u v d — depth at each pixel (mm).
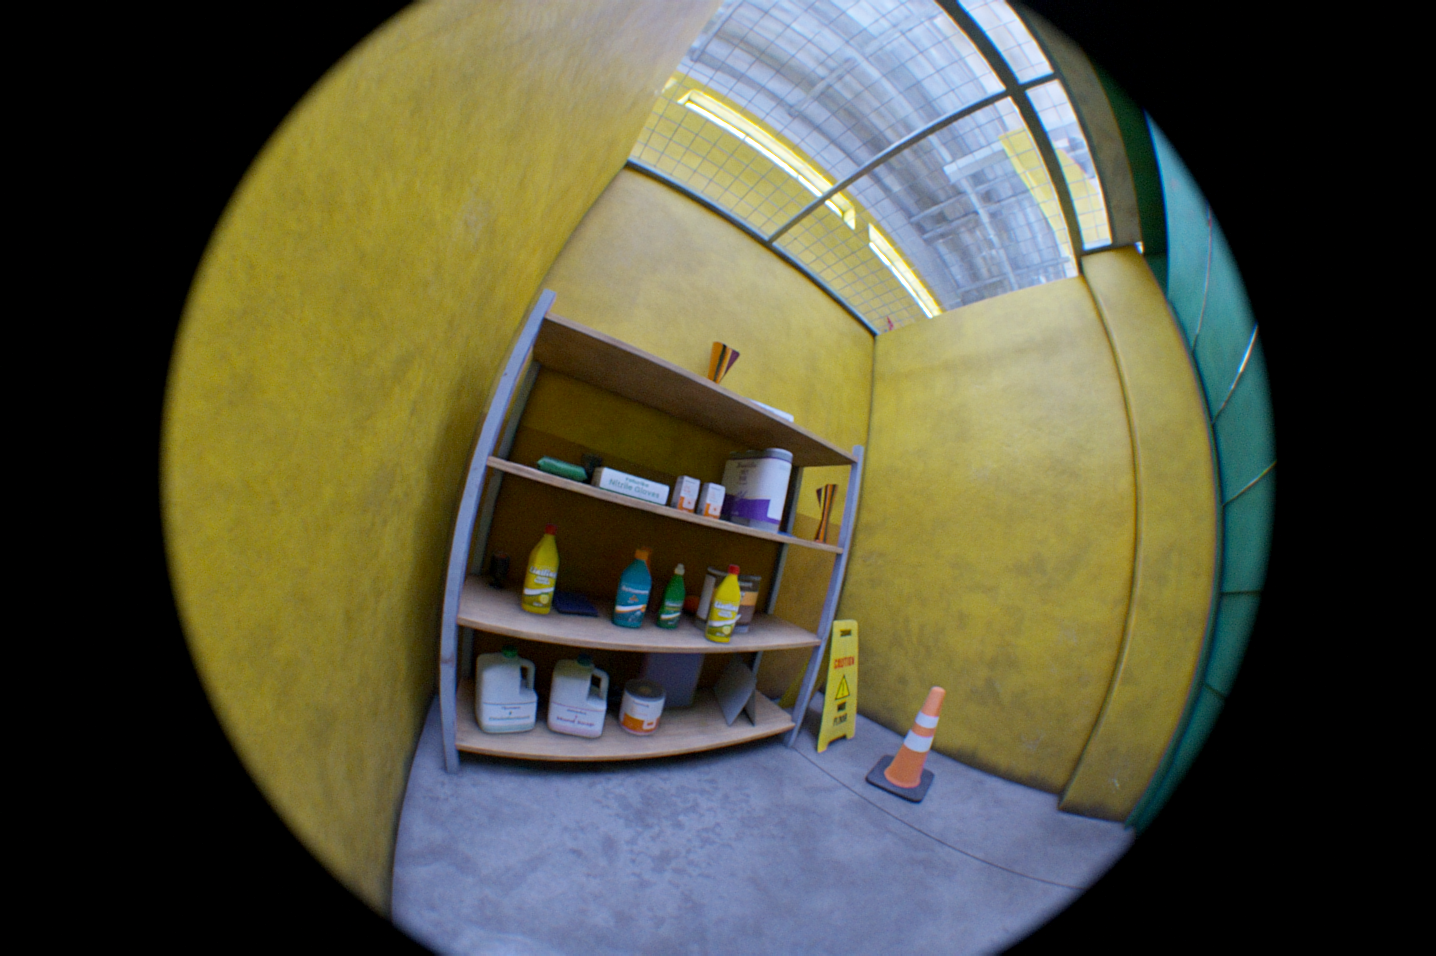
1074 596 755
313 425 165
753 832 583
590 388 1137
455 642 562
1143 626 384
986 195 2340
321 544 200
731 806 698
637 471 1226
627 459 1207
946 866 308
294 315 94
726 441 1442
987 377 1364
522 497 1000
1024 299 1166
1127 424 656
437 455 612
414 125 98
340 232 104
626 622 898
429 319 364
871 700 1405
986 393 1360
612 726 871
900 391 1884
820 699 1608
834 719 1156
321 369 157
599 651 1104
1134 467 614
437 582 780
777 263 1680
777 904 303
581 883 294
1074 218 595
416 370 386
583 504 1114
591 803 586
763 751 1047
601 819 535
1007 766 657
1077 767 367
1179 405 361
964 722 946
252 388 67
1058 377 994
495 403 640
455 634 559
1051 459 996
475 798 419
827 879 377
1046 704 668
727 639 967
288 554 134
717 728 1009
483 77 117
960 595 1236
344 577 254
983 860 267
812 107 1917
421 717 551
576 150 538
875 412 2029
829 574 1790
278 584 111
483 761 570
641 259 1245
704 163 1441
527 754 593
